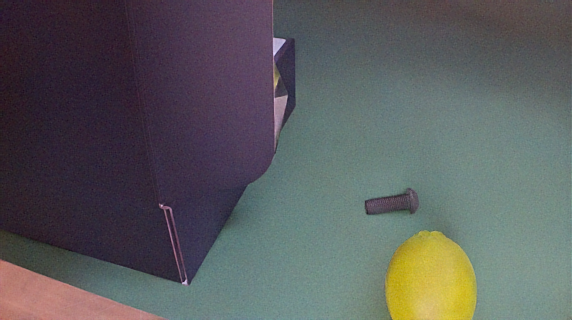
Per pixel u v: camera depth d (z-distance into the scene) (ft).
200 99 0.989
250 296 1.316
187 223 1.249
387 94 1.877
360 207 1.505
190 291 1.330
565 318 1.238
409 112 1.803
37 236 1.434
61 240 1.401
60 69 1.001
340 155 1.655
